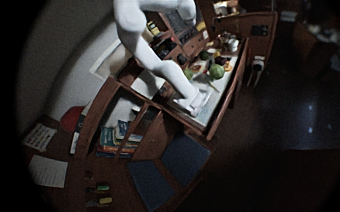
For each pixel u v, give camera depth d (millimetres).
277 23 933
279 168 389
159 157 725
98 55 323
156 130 585
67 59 168
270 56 1102
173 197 347
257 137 730
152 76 459
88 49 257
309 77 500
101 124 441
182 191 437
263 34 428
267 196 276
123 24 104
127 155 458
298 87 615
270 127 692
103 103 266
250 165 611
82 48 224
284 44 995
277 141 571
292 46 775
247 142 765
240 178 582
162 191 336
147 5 120
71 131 166
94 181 149
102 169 244
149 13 355
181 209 572
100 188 137
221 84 443
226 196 520
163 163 670
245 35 555
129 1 81
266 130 706
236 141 838
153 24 399
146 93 466
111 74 421
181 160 609
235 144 825
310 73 449
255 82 940
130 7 91
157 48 434
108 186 174
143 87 438
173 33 483
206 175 769
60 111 180
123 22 100
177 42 542
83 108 246
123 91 536
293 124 523
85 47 237
